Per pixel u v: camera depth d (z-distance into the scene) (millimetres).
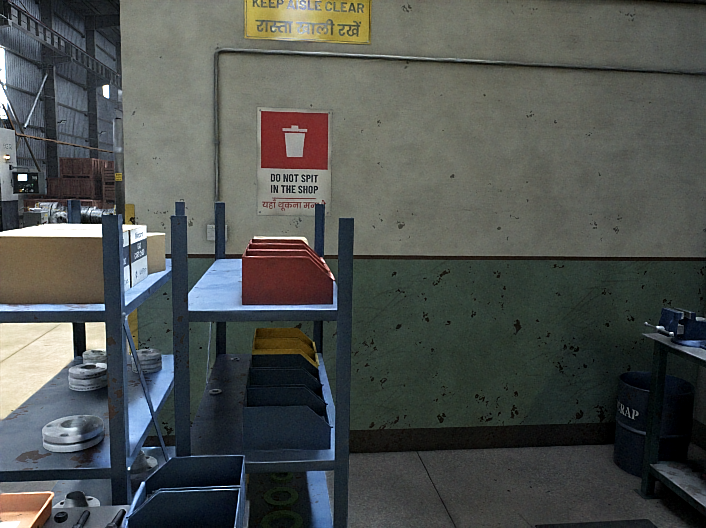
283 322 3463
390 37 3316
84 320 1417
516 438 3741
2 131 14619
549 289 3632
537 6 3390
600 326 3706
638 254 3671
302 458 1544
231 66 3237
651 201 3634
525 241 3572
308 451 1585
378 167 3407
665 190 3635
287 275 1522
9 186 15018
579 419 3775
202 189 3307
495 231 3541
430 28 3336
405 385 3605
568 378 3728
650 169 3605
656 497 3160
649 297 3719
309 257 1671
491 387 3674
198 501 1250
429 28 3335
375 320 3527
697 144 3619
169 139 3250
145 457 2219
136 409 1850
